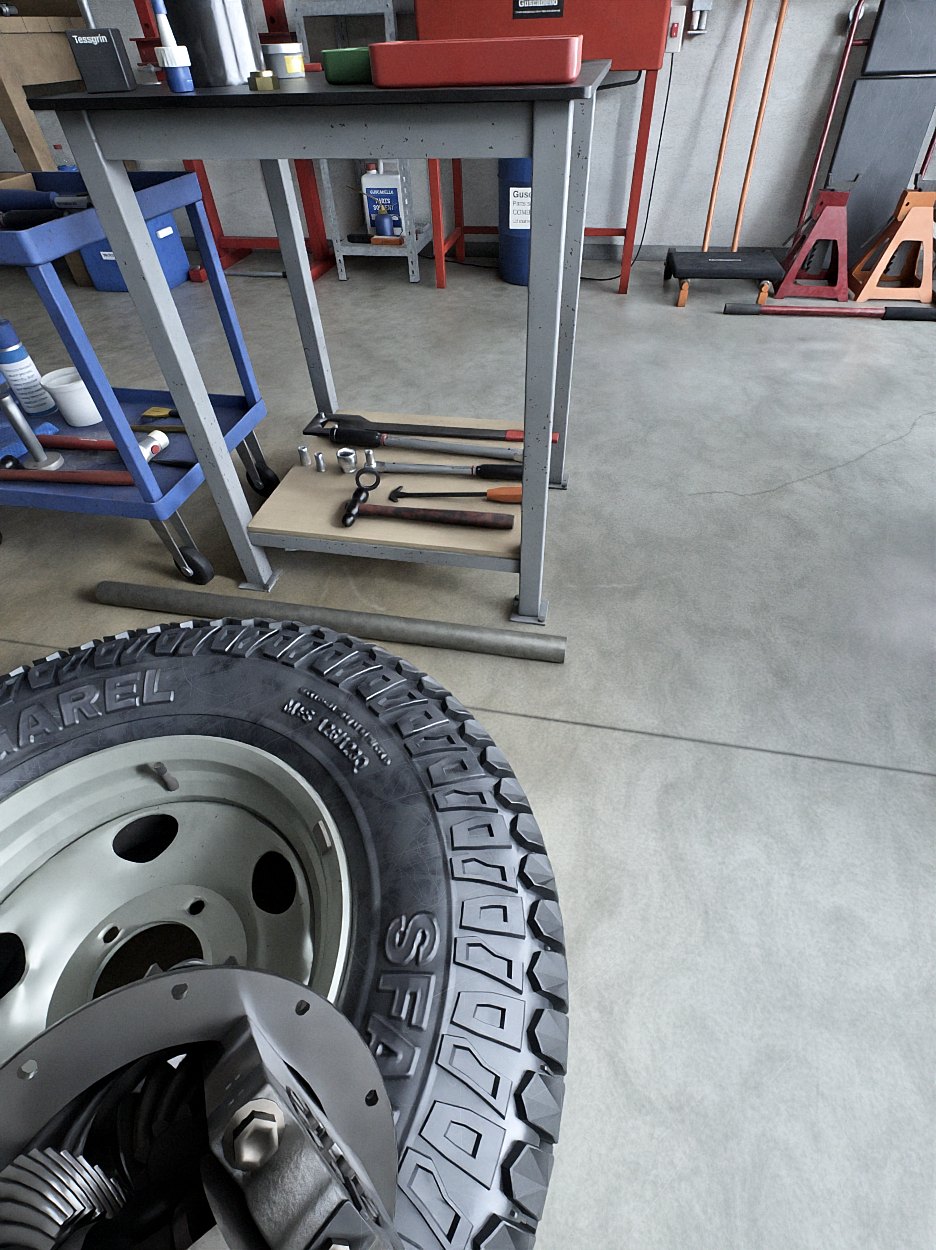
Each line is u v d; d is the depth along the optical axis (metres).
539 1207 0.399
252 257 3.091
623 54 1.989
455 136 0.653
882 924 0.754
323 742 0.642
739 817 0.860
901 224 2.232
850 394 1.795
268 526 1.143
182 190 1.032
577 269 1.139
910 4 2.050
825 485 1.455
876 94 2.201
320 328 1.349
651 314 2.328
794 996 0.702
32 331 2.394
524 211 2.420
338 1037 0.369
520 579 1.091
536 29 1.987
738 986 0.711
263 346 2.207
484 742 0.647
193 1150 0.318
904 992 0.701
